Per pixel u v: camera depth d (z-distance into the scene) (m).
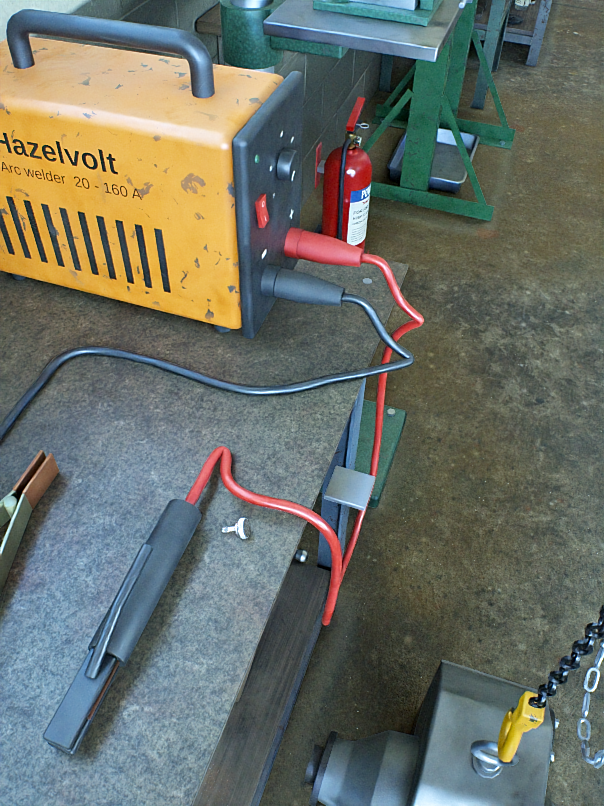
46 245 0.764
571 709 1.387
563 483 1.760
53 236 0.748
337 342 0.778
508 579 1.579
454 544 1.637
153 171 0.644
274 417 0.704
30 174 0.697
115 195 0.680
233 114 0.626
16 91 0.653
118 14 1.161
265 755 1.174
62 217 0.724
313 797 1.082
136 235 0.707
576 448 1.836
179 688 0.524
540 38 3.363
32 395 0.707
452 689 1.070
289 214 0.764
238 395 0.723
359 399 0.992
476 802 0.954
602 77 3.409
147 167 0.643
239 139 0.591
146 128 0.616
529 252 2.406
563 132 3.001
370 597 1.544
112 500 0.634
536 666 1.446
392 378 1.990
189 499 0.613
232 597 0.574
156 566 0.558
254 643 0.549
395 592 1.553
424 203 2.565
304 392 0.727
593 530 1.669
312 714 1.374
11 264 0.807
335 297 0.721
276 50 1.107
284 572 0.590
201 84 0.637
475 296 2.240
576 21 3.923
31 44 0.729
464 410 1.916
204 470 0.637
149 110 0.629
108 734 0.500
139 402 0.713
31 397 0.706
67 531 0.611
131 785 0.477
